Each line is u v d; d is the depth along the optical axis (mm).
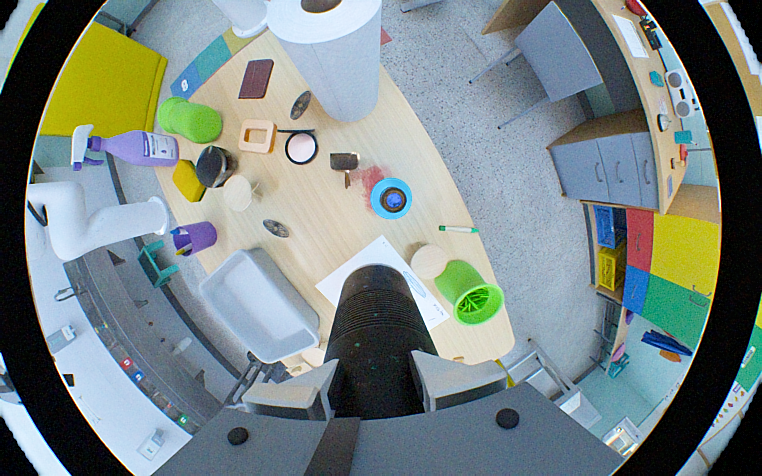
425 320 443
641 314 634
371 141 363
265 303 437
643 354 746
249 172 376
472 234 399
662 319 432
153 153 284
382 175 377
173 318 1162
